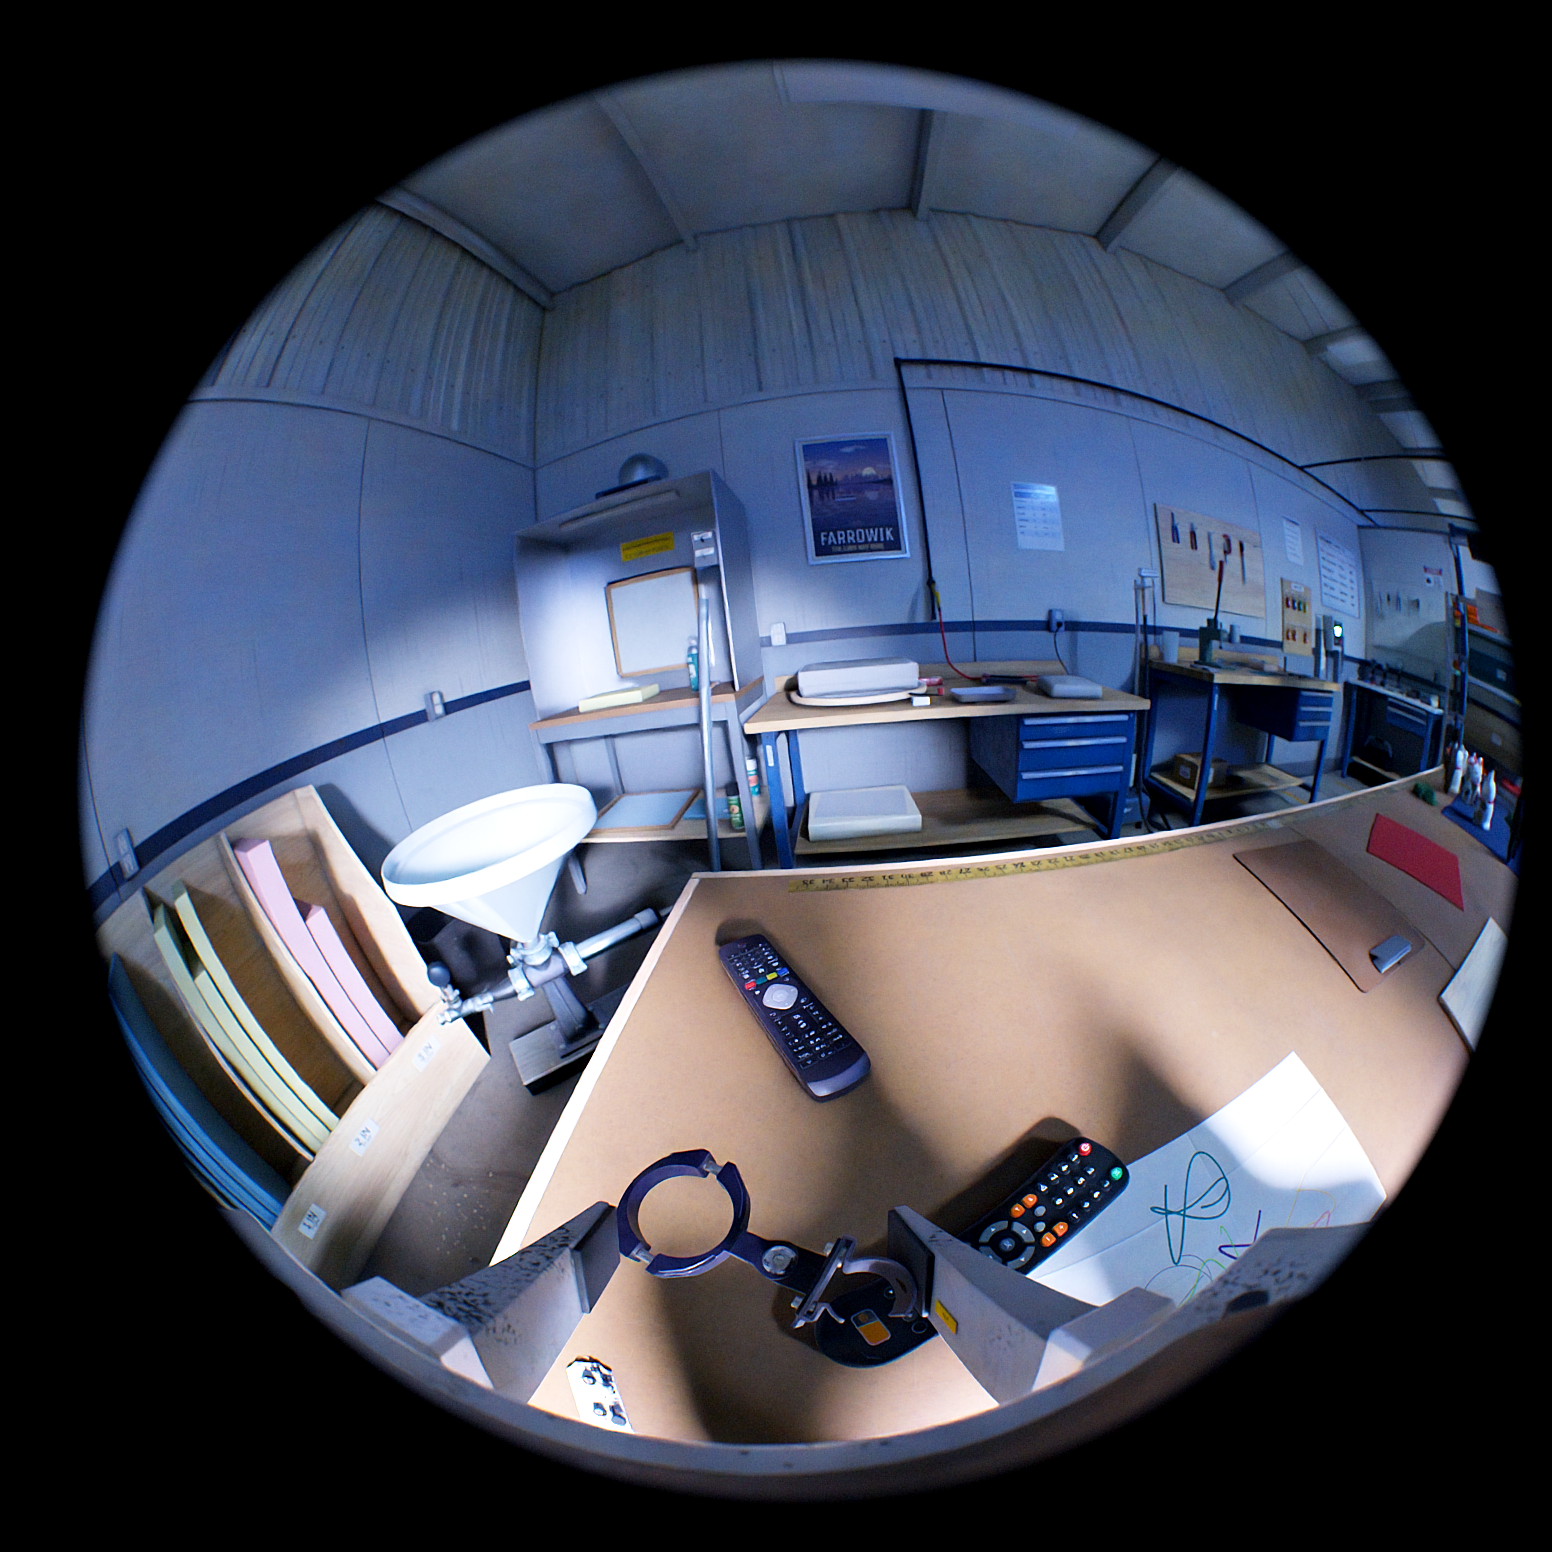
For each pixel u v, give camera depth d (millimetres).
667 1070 301
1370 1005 118
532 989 988
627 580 1992
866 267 1346
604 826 2059
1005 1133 214
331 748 932
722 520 1552
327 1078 605
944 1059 287
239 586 433
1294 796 1837
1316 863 331
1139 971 314
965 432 1735
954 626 2114
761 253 1330
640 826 2006
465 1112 813
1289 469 1251
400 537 1127
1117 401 1483
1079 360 1426
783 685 2275
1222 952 291
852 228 1190
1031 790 1571
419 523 1212
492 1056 1048
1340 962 185
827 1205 188
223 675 442
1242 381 1059
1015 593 2015
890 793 2171
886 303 1457
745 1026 346
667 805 2248
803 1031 311
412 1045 754
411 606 1269
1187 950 314
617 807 2300
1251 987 236
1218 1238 66
